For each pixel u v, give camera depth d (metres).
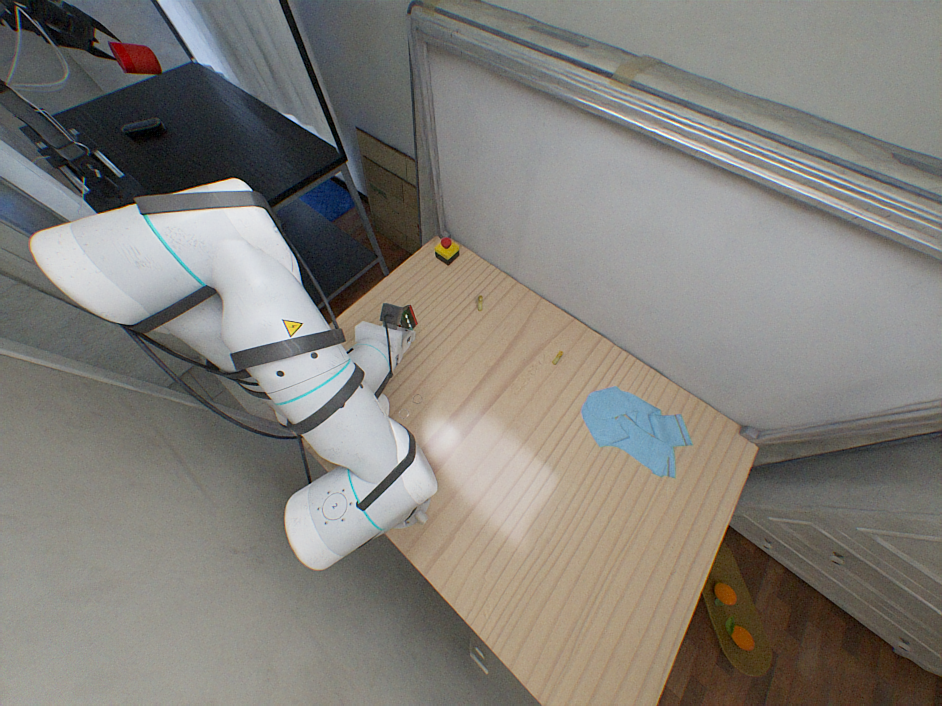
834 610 1.364
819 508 0.958
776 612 1.359
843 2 0.562
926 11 0.520
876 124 0.633
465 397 0.900
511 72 0.565
